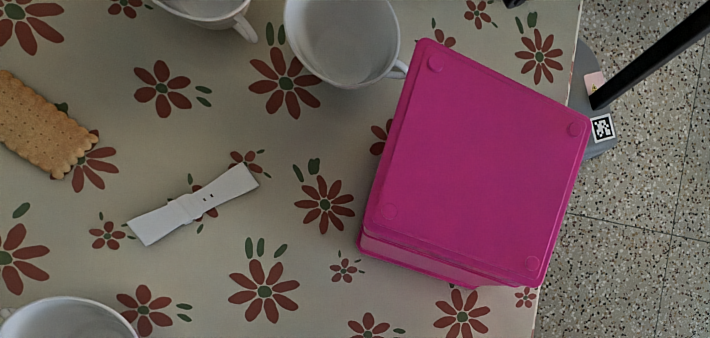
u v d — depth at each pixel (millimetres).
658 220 1442
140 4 408
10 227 399
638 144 1394
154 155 422
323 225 468
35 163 395
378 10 414
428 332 510
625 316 1446
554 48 516
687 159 1447
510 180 319
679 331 1508
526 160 321
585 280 1394
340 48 449
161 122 421
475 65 307
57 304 368
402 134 296
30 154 392
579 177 1352
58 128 396
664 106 1405
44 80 395
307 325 474
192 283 441
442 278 495
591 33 1315
